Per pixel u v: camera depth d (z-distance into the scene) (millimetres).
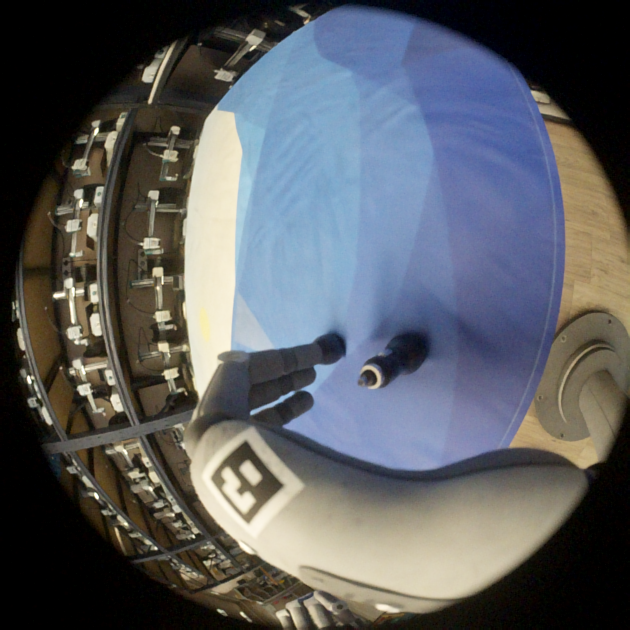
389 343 163
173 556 828
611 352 270
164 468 1230
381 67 126
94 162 631
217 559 1908
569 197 380
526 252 102
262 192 286
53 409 400
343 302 214
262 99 270
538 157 74
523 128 72
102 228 565
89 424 868
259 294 318
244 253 337
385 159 158
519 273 108
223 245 396
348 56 143
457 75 85
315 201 220
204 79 777
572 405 385
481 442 133
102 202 520
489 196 111
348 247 201
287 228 257
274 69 238
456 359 147
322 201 214
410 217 156
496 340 125
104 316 657
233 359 98
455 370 148
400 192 157
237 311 378
